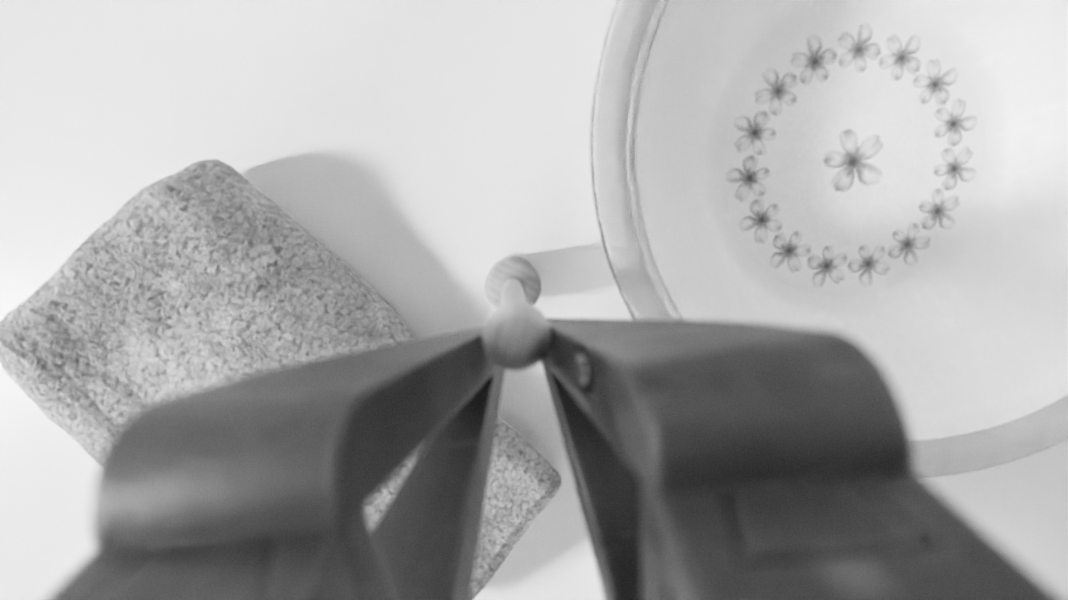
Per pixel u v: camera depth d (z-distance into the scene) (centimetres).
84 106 16.8
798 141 17.2
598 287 18.4
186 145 17.1
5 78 16.6
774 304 17.7
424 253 18.0
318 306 15.8
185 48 16.7
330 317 15.9
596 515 6.6
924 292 18.0
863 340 17.4
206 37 16.6
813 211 17.6
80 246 14.1
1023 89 16.7
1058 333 15.6
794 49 16.7
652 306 13.7
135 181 17.3
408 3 16.7
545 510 19.8
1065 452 20.1
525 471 17.8
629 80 12.8
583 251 18.2
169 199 14.4
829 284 18.1
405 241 17.9
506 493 17.5
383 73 17.0
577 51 17.1
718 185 17.4
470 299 18.3
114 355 14.7
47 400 16.5
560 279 18.3
